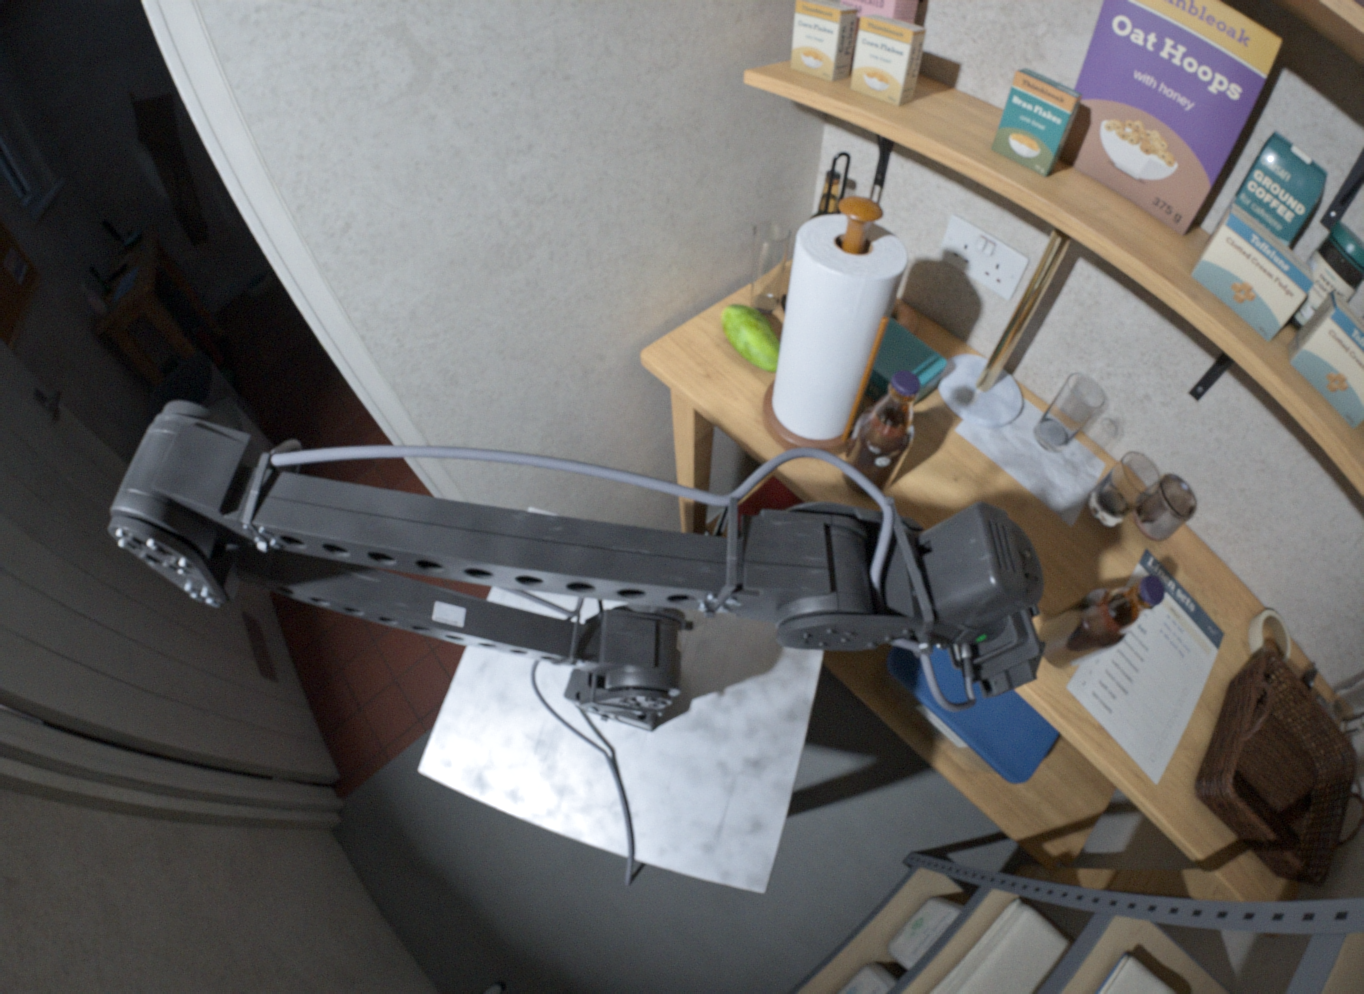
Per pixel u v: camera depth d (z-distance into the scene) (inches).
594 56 18.86
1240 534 24.30
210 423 8.89
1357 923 4.76
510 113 18.42
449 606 14.89
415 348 23.05
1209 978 13.52
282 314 92.00
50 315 36.76
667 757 22.45
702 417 38.38
